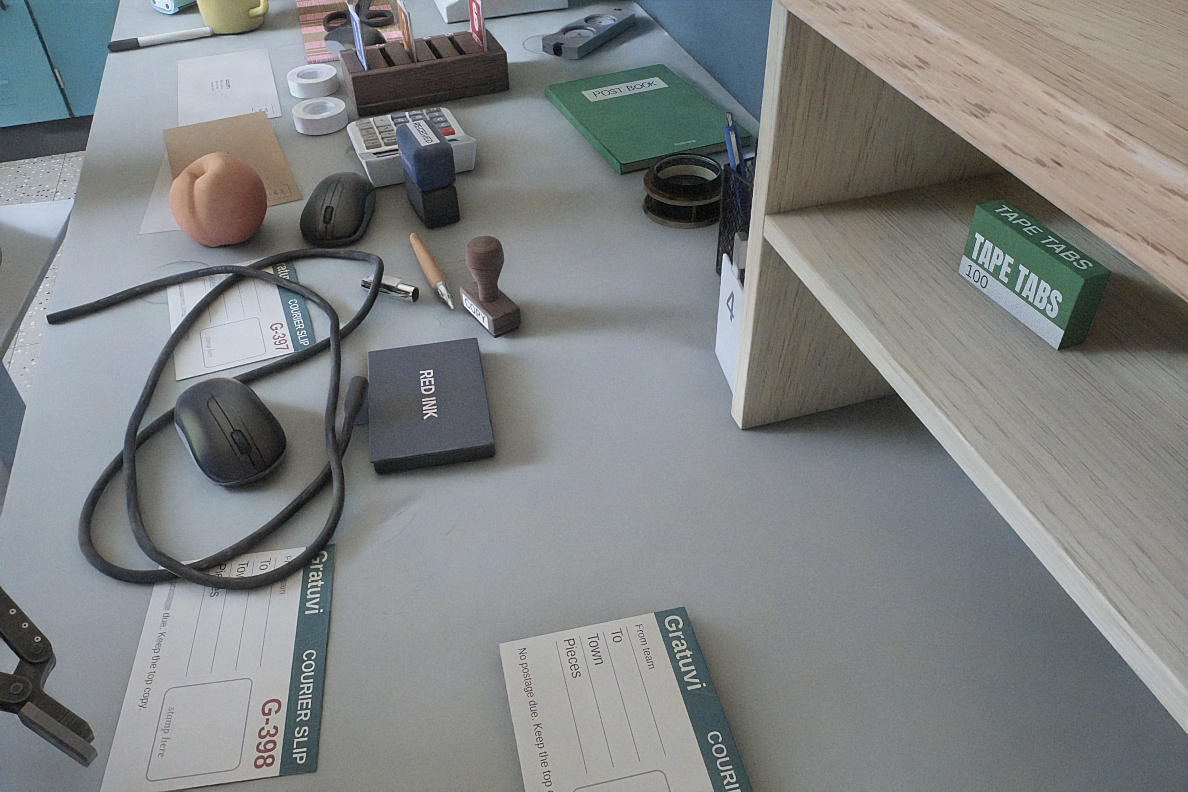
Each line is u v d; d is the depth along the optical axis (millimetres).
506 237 854
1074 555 351
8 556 585
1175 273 248
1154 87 280
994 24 321
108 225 888
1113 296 475
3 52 2436
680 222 858
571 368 710
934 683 502
